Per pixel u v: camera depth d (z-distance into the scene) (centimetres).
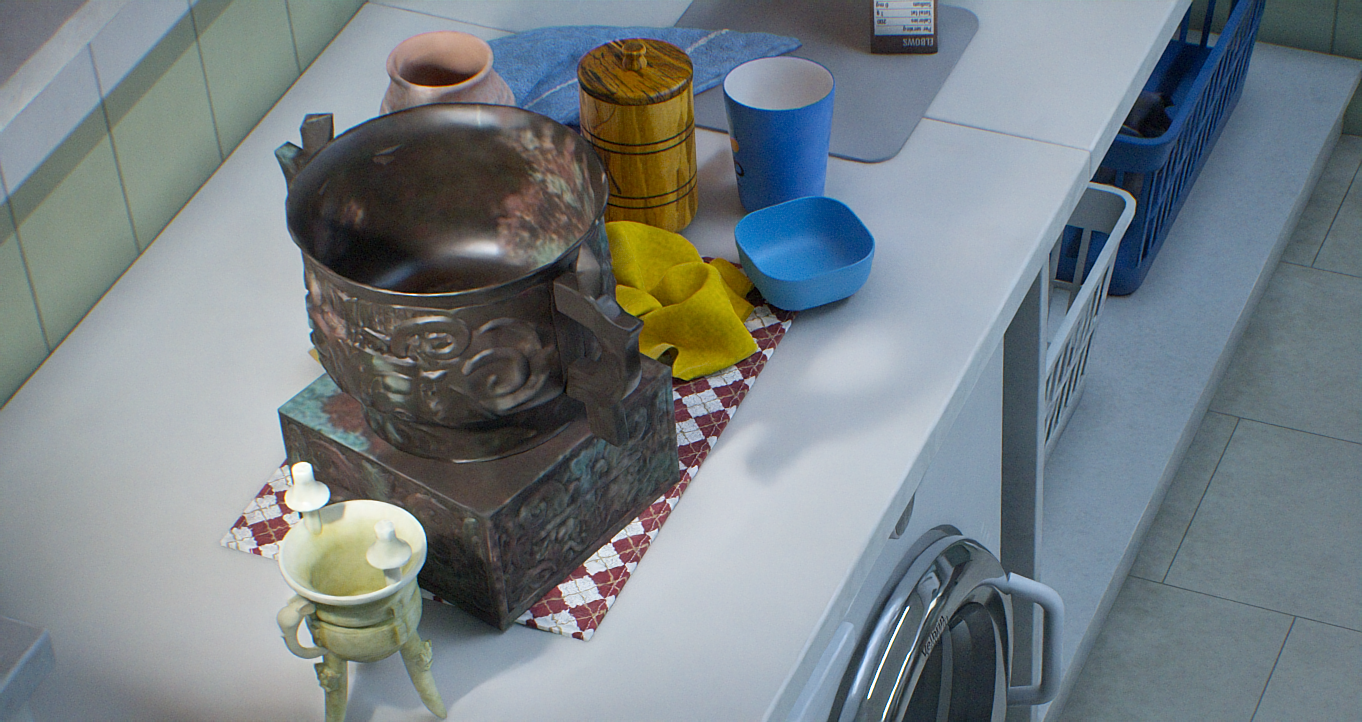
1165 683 341.8
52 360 246.8
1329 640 345.7
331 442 221.9
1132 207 341.5
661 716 216.3
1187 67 401.6
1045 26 275.5
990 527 286.1
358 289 207.1
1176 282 373.2
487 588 220.2
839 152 262.6
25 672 117.5
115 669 221.6
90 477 236.5
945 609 259.7
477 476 217.7
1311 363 380.0
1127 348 364.7
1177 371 361.3
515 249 227.3
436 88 236.3
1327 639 345.8
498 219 226.6
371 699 218.5
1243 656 344.4
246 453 237.9
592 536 226.5
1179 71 402.3
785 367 243.1
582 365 213.8
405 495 219.8
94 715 218.4
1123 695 340.7
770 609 223.6
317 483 207.8
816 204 251.0
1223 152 391.5
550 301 209.9
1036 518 293.4
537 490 218.2
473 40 241.0
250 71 266.4
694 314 242.0
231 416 241.1
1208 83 367.7
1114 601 351.1
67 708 219.0
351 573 212.9
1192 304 370.1
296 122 269.0
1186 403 357.2
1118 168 355.1
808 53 273.2
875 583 254.9
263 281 253.2
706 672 219.2
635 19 278.6
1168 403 357.3
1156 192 385.5
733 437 237.3
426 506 218.6
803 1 279.1
